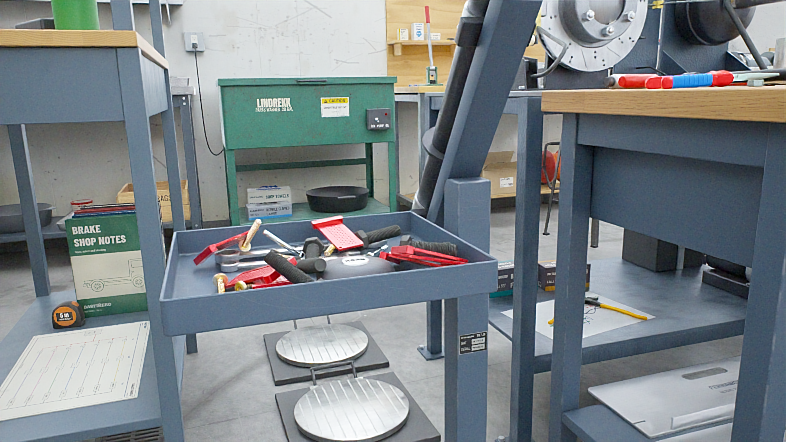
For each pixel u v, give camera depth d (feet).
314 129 10.029
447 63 12.681
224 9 11.123
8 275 9.394
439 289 1.873
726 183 2.758
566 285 3.835
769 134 2.356
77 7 3.123
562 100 3.529
